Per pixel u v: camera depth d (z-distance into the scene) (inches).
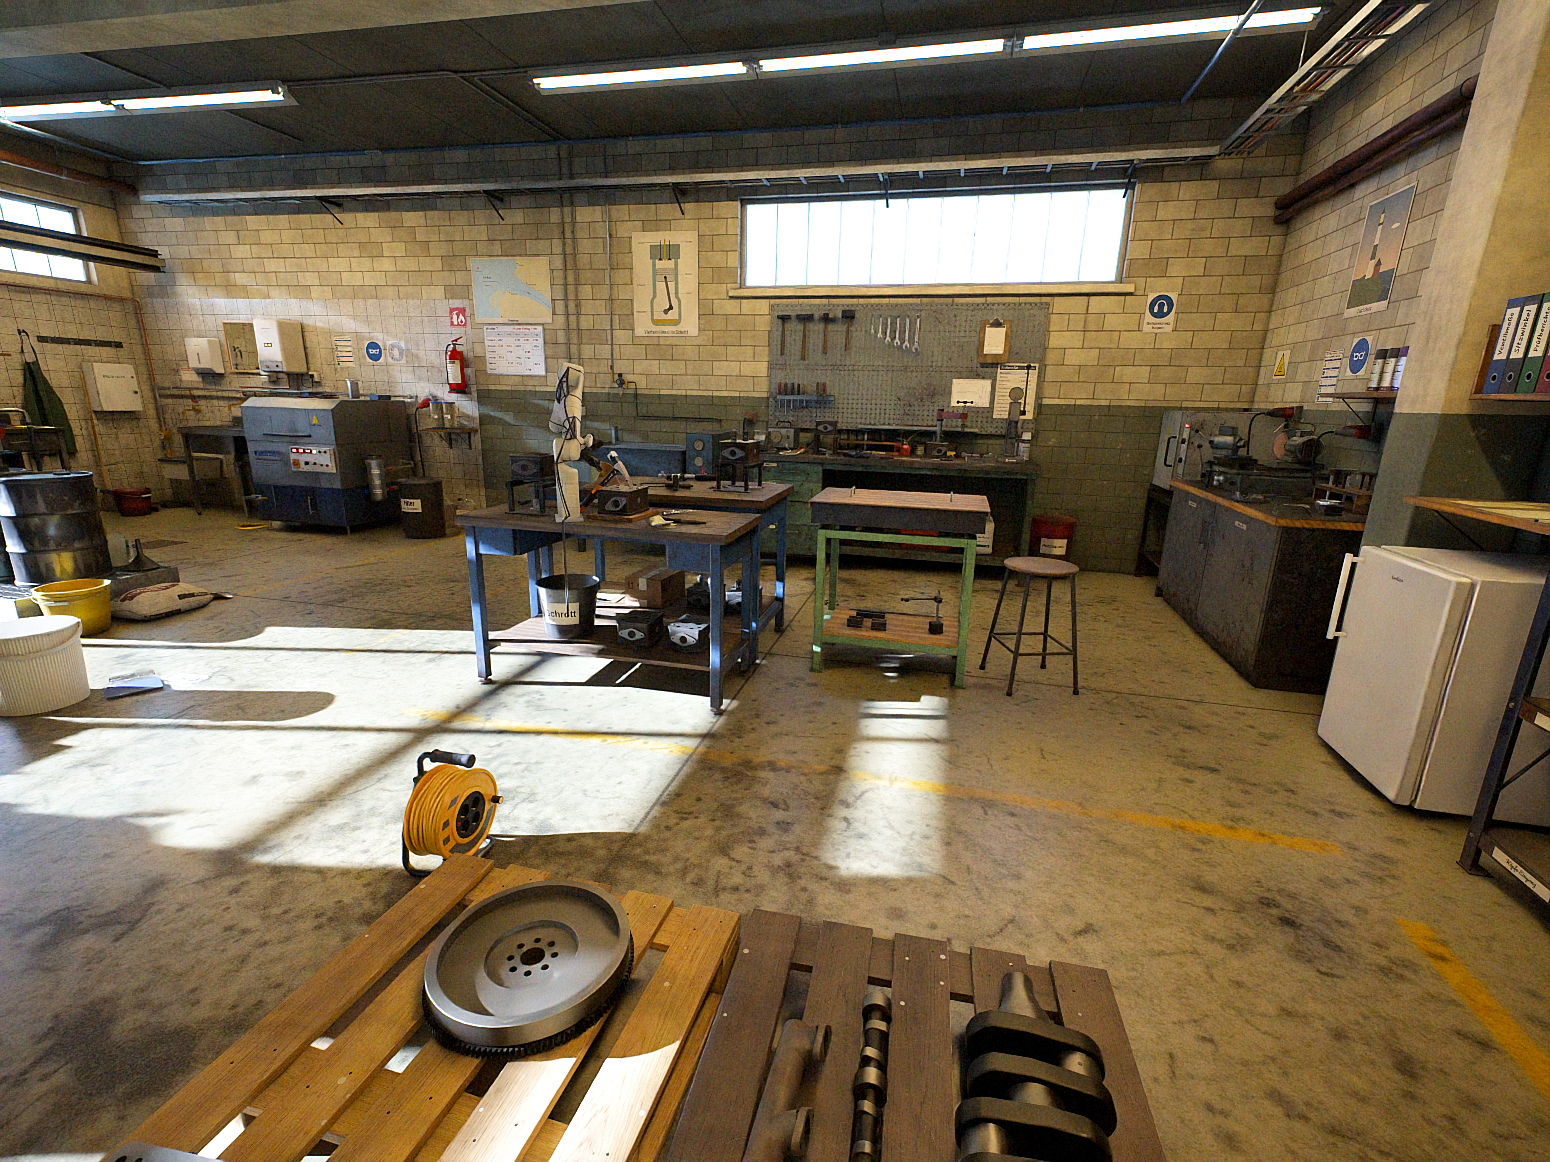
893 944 64.52
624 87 185.91
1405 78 148.87
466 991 55.29
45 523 153.79
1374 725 101.11
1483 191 102.75
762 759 105.98
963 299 219.43
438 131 233.12
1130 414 216.03
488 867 72.55
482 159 245.18
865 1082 48.92
